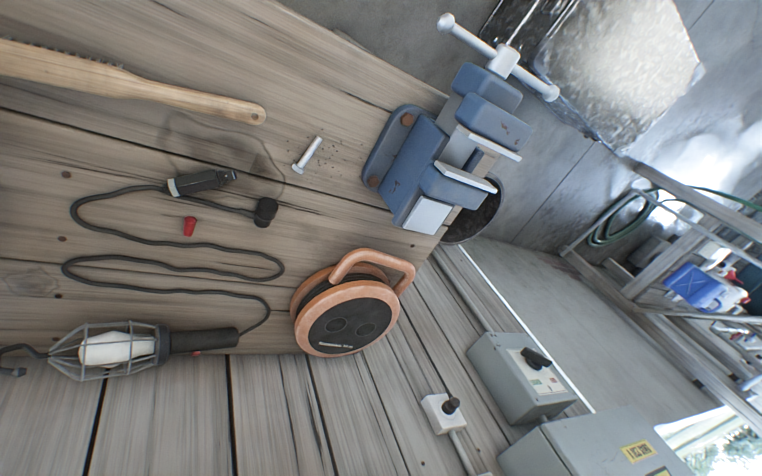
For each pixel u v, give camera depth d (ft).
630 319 7.488
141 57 1.230
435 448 2.615
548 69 3.822
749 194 10.268
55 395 1.805
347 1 3.790
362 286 2.062
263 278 2.060
